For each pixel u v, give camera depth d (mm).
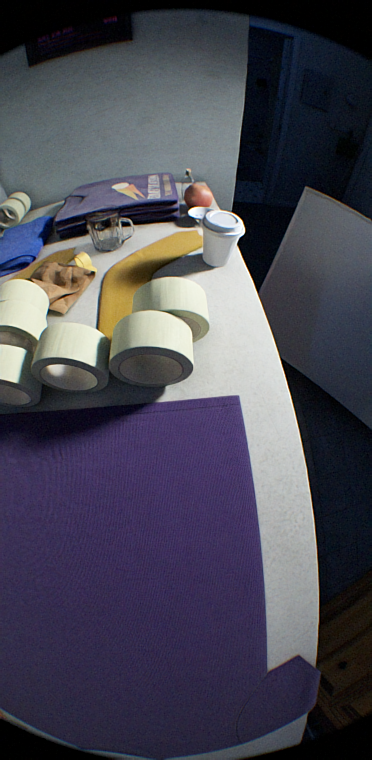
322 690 241
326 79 604
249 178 2500
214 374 348
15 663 140
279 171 1726
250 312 396
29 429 310
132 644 188
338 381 985
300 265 844
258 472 290
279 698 125
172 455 297
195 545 251
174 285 277
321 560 836
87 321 393
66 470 288
